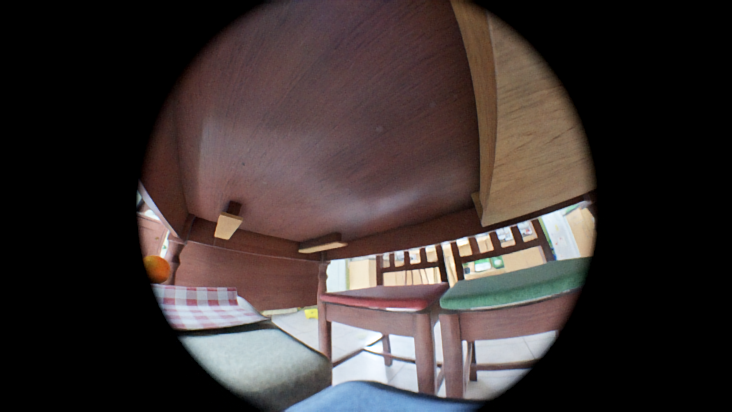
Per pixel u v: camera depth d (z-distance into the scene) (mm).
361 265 2963
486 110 121
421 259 720
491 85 68
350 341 961
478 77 101
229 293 178
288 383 60
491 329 206
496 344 578
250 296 575
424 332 272
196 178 250
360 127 201
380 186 344
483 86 101
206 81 105
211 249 506
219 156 212
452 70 129
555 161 117
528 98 64
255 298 590
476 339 214
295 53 109
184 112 125
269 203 385
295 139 209
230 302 168
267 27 81
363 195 378
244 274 591
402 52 116
